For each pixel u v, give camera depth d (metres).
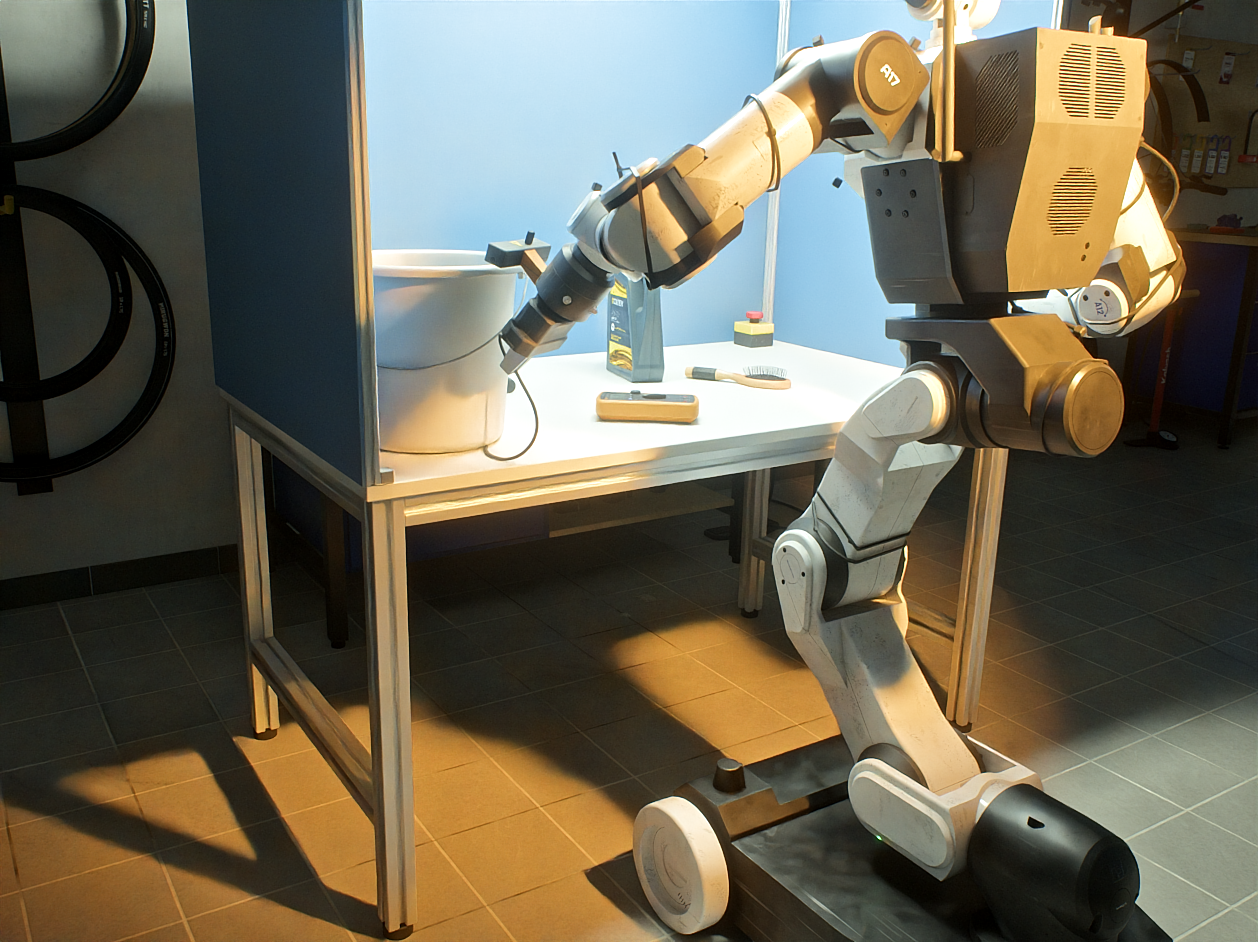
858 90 1.238
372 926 1.754
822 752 1.920
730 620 2.950
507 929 1.755
